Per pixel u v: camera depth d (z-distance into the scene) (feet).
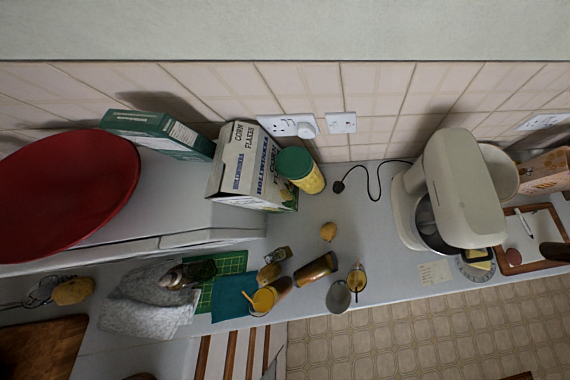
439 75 1.171
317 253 1.970
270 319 1.728
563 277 4.954
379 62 1.033
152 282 1.646
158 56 0.882
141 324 1.525
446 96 1.375
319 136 1.717
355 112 1.422
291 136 1.661
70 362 1.483
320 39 0.892
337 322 4.147
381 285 1.914
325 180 2.219
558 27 0.972
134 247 1.137
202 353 1.784
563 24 0.959
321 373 3.807
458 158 1.246
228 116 1.313
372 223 2.139
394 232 2.124
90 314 1.627
